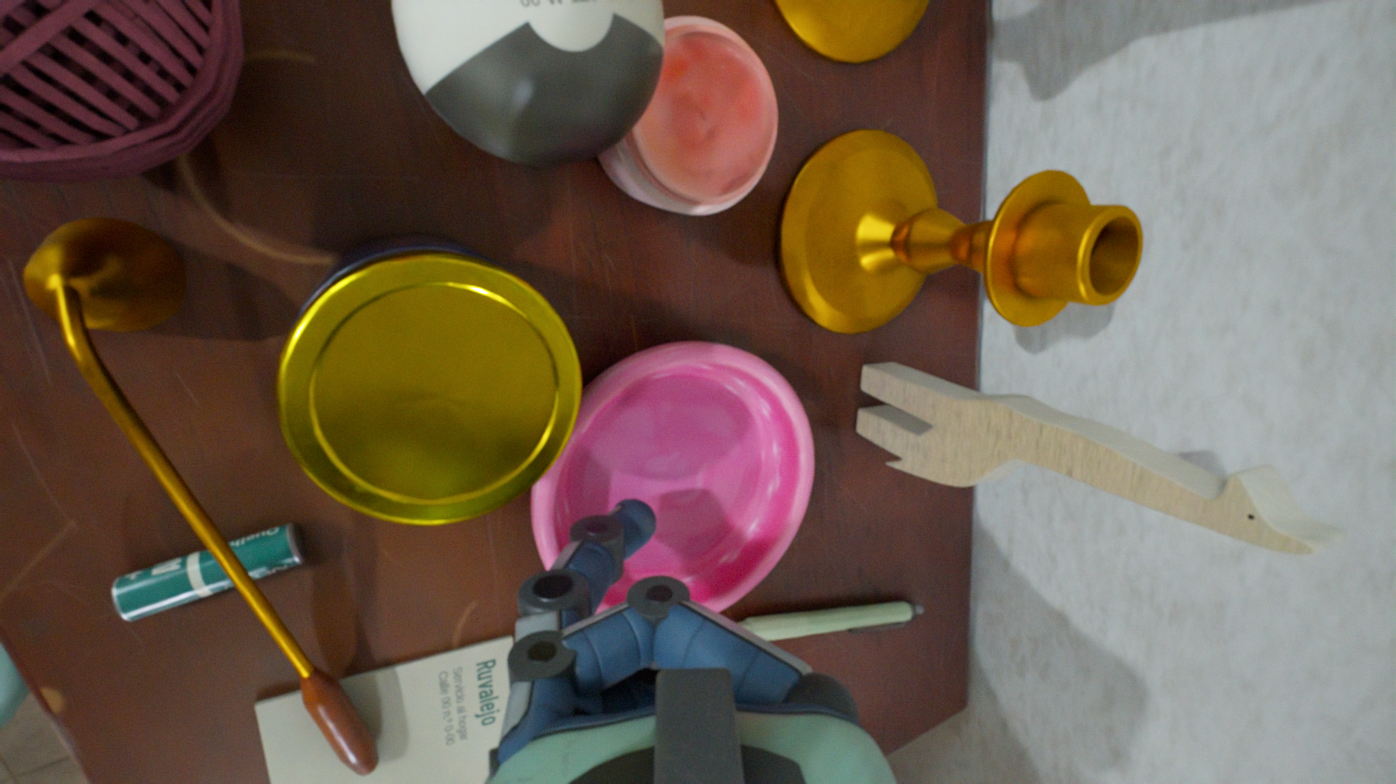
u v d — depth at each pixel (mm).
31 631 197
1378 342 222
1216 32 241
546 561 238
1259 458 264
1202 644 305
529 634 159
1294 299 240
